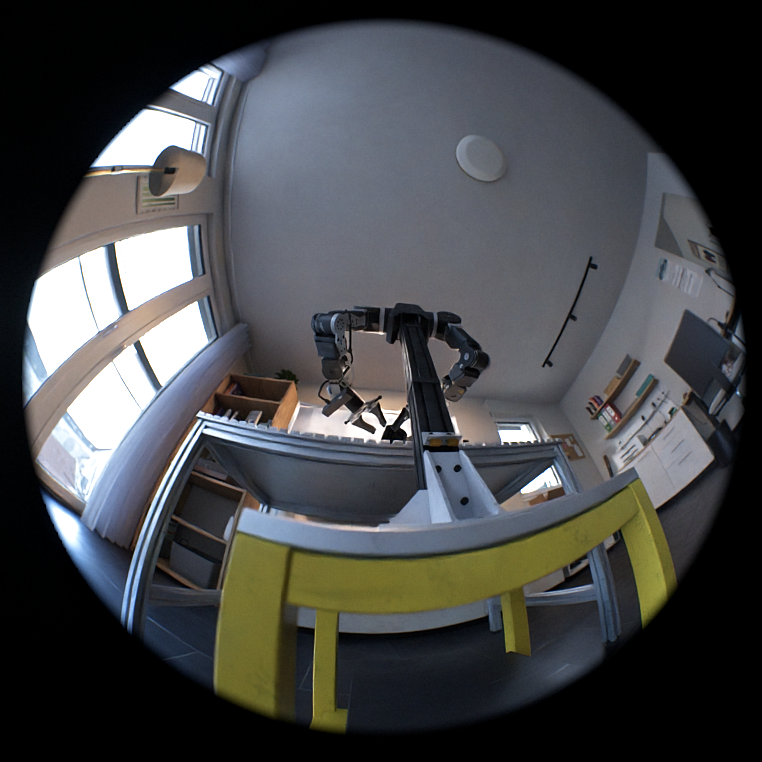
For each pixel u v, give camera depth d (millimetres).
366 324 684
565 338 2063
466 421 2338
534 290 1735
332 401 607
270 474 638
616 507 80
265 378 1861
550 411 2674
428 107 699
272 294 1810
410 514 217
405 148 1000
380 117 793
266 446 441
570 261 1459
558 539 77
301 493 741
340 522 1312
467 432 2201
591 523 78
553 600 259
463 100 593
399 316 702
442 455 283
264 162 971
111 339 543
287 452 442
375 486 652
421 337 594
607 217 989
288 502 852
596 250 1292
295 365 2364
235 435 453
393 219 1422
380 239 1536
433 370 464
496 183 1124
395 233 1501
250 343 2154
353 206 1344
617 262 1286
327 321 521
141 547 135
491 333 2088
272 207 1274
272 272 1669
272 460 563
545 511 93
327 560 75
